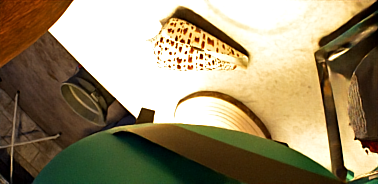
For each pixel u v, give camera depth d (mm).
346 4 155
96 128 2665
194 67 207
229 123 263
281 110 233
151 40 210
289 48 193
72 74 2201
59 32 300
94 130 2720
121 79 304
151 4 220
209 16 204
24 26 146
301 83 207
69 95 1836
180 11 212
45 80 2521
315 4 164
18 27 142
